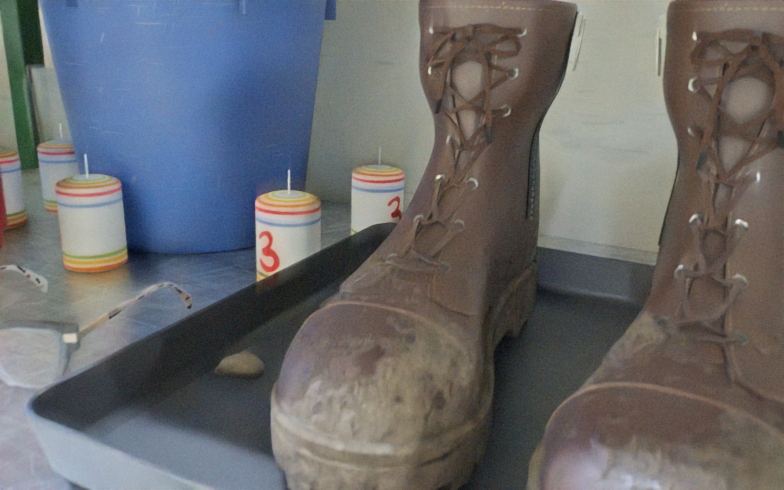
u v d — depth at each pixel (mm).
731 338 259
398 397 260
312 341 285
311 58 615
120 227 554
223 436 327
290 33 573
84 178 539
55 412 307
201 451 314
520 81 367
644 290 503
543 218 726
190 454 312
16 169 651
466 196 361
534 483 245
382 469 257
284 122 601
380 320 292
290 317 463
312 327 298
